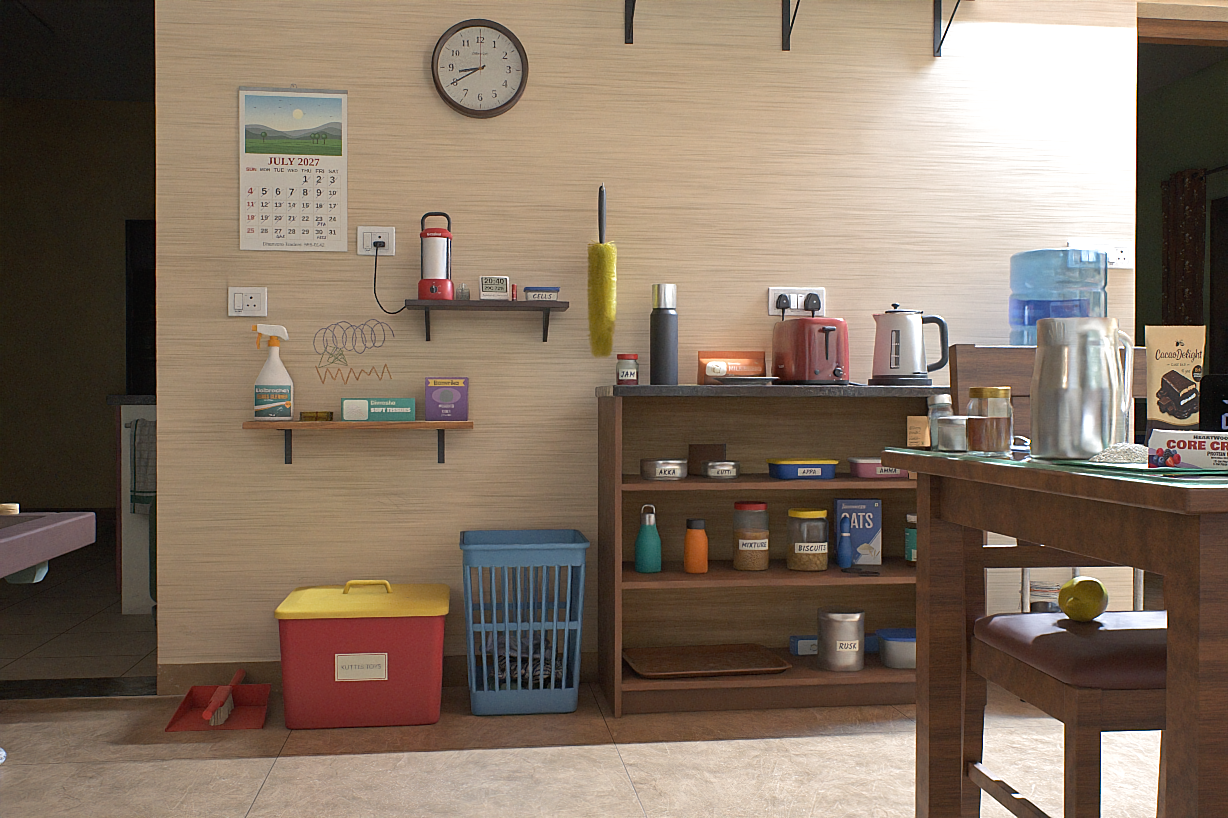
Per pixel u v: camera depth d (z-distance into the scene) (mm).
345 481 3316
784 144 3474
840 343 3175
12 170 7882
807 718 3024
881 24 3509
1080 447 1521
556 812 2331
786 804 2379
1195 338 1495
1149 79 7394
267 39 3272
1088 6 3596
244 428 3093
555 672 3125
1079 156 3598
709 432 3444
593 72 3395
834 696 3139
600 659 3340
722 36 3445
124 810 2338
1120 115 3614
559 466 3396
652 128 3420
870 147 3509
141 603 4482
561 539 3360
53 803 2378
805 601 3489
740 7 3451
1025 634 1825
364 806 2363
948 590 1891
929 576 1886
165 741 2812
